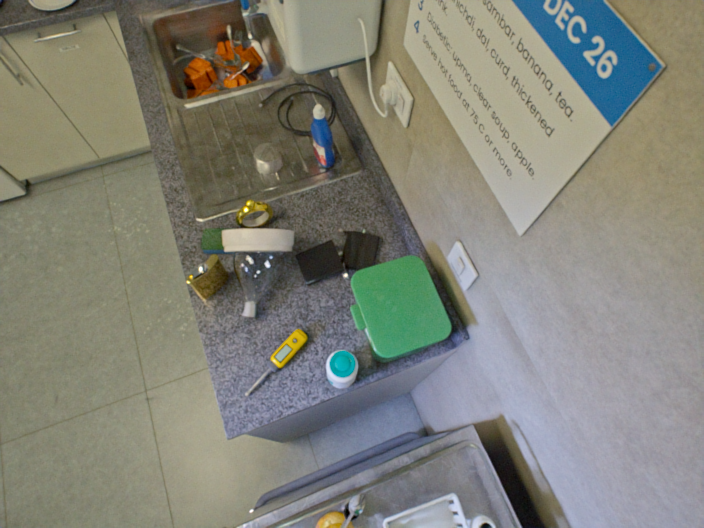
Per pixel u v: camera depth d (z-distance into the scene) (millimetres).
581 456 762
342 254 1188
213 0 1634
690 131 401
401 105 962
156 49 1526
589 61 472
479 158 747
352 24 914
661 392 538
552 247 648
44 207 2287
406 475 943
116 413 1889
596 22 449
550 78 534
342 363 971
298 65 960
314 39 912
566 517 894
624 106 450
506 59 599
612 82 454
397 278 1009
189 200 1287
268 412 1055
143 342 2015
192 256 1215
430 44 777
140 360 1982
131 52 1520
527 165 631
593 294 597
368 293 992
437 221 1024
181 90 1677
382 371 1100
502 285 830
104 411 1891
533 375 830
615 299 561
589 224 561
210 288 1136
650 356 536
